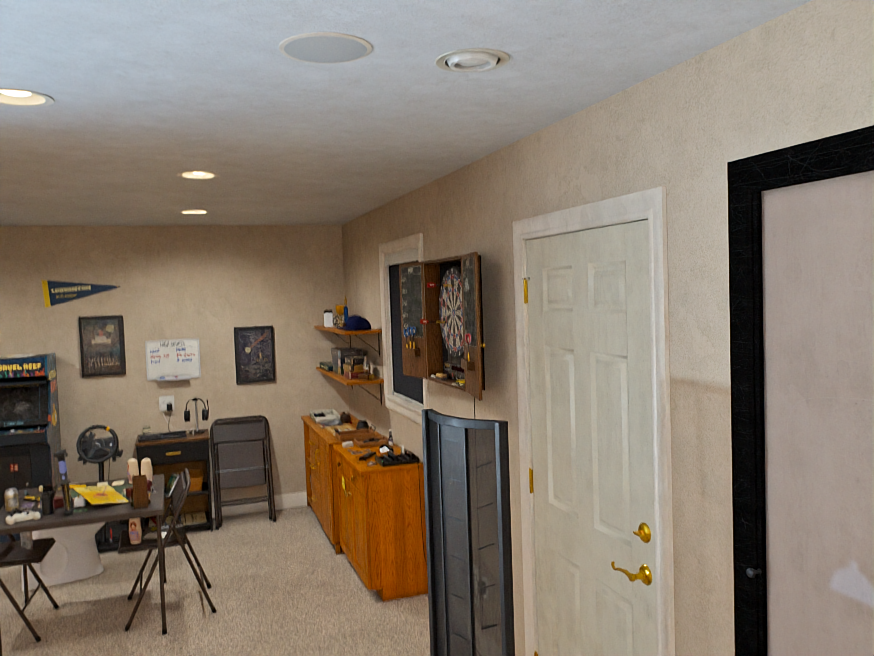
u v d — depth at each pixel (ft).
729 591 6.541
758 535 6.042
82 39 5.662
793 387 5.683
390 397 16.871
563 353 9.321
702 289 6.682
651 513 7.621
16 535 17.443
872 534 5.085
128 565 17.018
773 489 5.932
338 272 21.435
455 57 6.364
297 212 17.911
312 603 14.561
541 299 9.724
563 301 9.204
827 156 5.163
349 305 20.936
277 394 20.993
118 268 19.527
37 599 15.237
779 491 5.872
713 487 6.674
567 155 8.865
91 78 6.653
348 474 15.740
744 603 6.171
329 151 10.429
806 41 5.454
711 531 6.729
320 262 21.255
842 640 5.367
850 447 5.219
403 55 6.315
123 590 15.553
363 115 8.392
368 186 13.976
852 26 5.081
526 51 6.323
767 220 5.850
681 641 7.230
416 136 9.627
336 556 17.127
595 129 8.247
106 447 17.894
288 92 7.336
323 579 15.770
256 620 13.884
